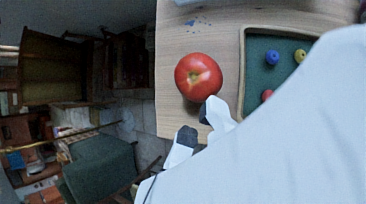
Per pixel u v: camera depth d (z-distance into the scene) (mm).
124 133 1274
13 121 1761
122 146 987
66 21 681
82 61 1092
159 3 222
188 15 200
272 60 133
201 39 193
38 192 1763
